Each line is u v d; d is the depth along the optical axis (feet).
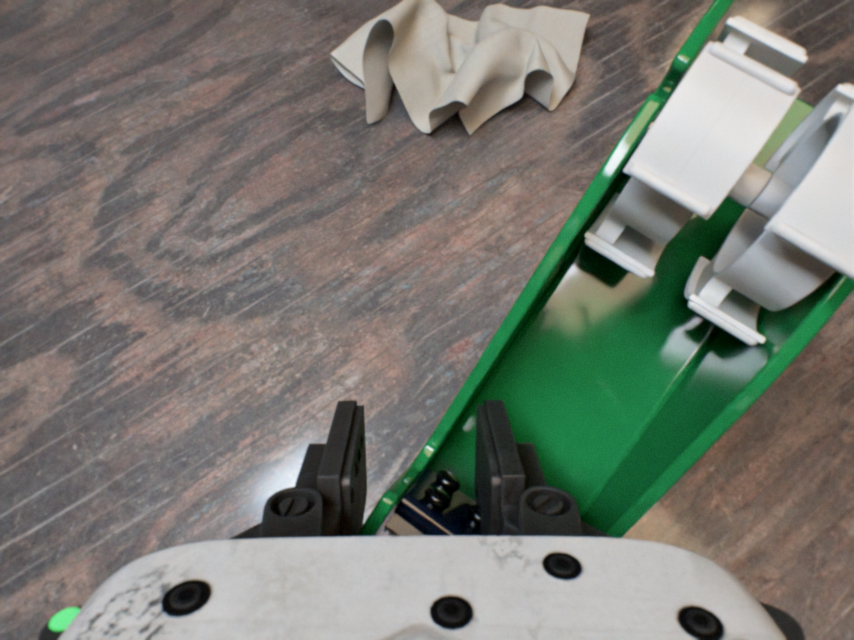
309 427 1.138
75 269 1.333
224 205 1.374
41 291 1.316
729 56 0.377
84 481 1.130
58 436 1.172
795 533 0.994
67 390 1.211
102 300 1.294
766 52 0.461
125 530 1.085
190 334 1.242
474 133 1.402
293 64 1.545
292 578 0.283
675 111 0.385
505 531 0.425
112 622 0.263
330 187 1.370
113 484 1.123
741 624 0.262
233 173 1.411
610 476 0.646
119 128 1.501
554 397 0.660
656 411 0.635
